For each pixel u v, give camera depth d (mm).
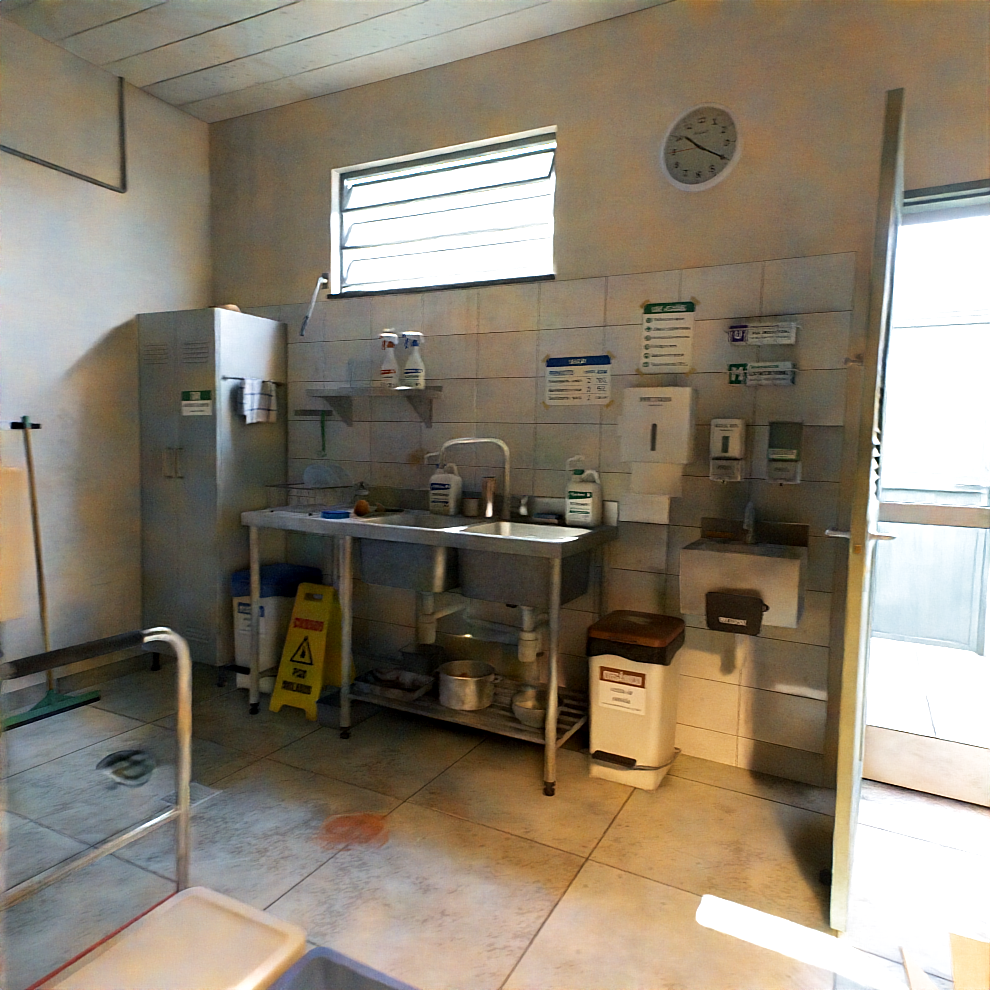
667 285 2757
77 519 3337
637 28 2766
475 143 3138
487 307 3129
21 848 2123
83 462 3346
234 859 2071
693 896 1955
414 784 2526
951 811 2469
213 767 2629
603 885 1987
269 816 2301
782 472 2489
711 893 1971
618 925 1829
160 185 3620
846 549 2528
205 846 2133
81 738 2865
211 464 3342
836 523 2530
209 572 3392
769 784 2610
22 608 763
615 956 1722
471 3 2738
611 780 2561
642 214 2795
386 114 3325
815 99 2497
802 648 2607
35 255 3118
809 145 2512
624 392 2730
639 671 2473
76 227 3264
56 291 3200
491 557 2538
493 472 3164
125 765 2635
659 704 2470
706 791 2539
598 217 2878
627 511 2884
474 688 2717
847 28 2444
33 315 3122
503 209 3166
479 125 3104
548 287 2989
